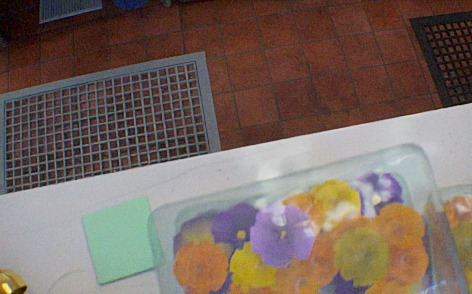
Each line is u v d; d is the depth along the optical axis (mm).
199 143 1580
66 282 425
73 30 1742
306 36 1712
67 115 1628
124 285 424
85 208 447
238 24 1731
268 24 1731
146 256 426
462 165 455
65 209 447
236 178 455
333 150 462
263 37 1714
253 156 461
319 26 1726
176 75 1658
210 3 1763
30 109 1635
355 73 1663
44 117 1618
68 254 433
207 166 459
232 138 1594
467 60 1669
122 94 1639
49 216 445
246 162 459
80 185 454
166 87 1655
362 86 1647
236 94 1644
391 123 470
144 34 1727
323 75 1664
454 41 1707
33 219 444
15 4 1792
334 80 1655
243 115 1620
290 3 1759
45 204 448
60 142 1592
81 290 423
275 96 1641
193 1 1768
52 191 453
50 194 452
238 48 1699
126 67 1679
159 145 1592
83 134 1607
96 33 1733
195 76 1659
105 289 423
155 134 1591
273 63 1679
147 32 1728
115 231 433
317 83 1652
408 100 1630
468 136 465
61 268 429
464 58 1672
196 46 1705
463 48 1685
